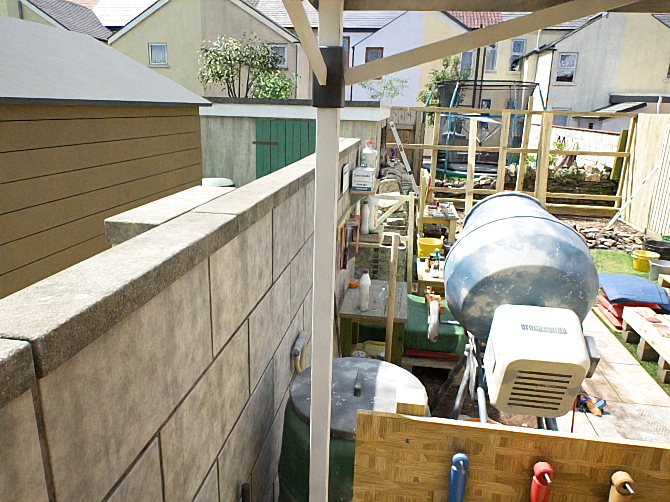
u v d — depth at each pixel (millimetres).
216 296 976
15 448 474
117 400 645
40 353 491
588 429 3021
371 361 1492
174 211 1048
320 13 659
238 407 1169
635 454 728
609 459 737
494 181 9681
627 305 4365
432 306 2338
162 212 1035
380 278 4044
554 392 1684
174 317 795
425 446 778
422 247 5409
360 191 3175
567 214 9452
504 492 779
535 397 1717
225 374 1061
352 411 1232
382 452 793
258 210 1195
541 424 2543
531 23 631
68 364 542
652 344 3729
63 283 627
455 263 2017
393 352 2801
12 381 455
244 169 6595
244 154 6539
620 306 4352
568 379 1637
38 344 487
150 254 756
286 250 1550
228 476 1127
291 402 1310
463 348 3367
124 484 676
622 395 3396
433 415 3119
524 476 766
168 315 774
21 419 479
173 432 823
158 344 748
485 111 9117
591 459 741
